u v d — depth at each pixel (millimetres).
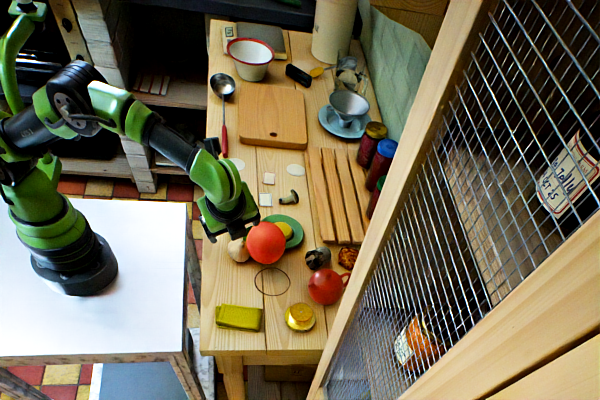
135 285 837
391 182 362
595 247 152
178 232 921
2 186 602
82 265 757
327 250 863
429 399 299
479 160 297
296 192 950
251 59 1188
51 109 453
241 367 901
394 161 353
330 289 794
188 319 1713
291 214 953
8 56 627
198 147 493
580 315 160
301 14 1330
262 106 1091
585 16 253
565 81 291
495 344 216
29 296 785
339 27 1194
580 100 306
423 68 921
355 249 909
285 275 866
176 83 1664
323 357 740
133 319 800
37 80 1530
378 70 1225
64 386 1496
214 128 1050
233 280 837
